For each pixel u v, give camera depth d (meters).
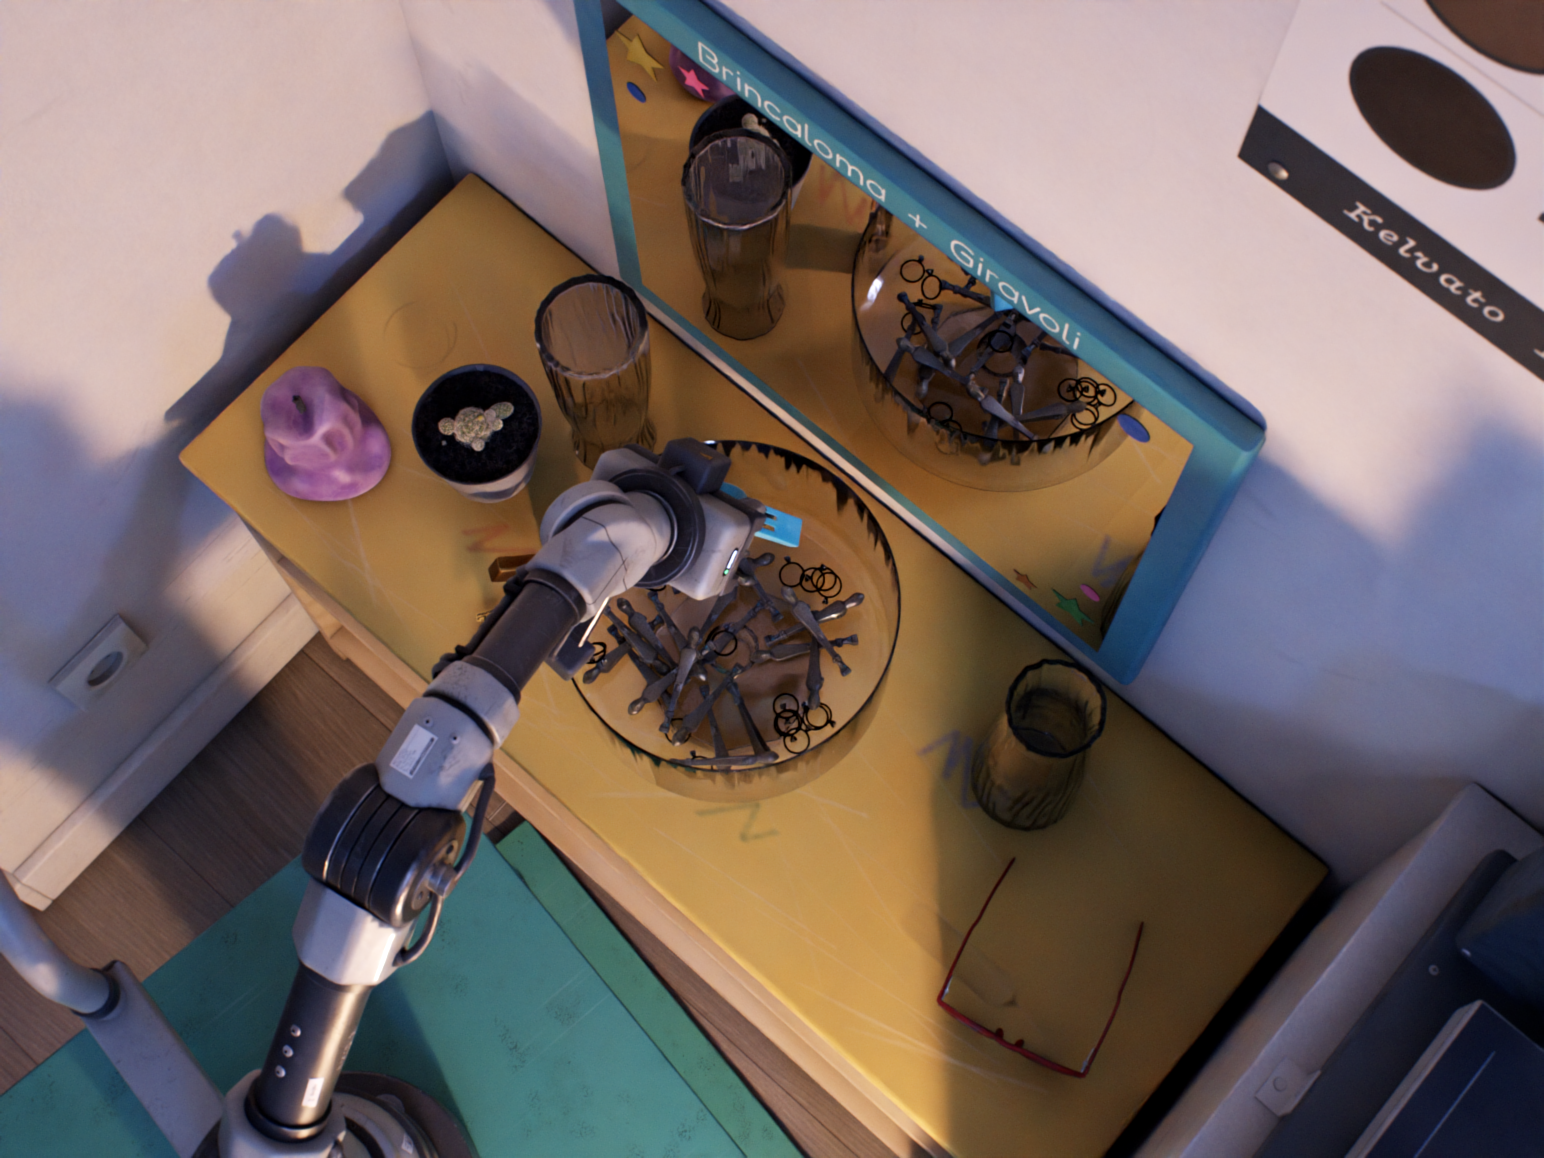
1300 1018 1.207
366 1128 1.305
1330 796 1.445
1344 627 1.224
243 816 2.135
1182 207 1.000
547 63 1.450
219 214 1.566
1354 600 1.188
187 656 2.021
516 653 1.093
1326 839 1.515
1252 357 1.061
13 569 1.663
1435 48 0.785
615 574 1.135
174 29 1.381
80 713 1.919
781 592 1.530
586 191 1.595
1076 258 1.115
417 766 1.053
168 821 2.135
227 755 2.157
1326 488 1.111
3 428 1.524
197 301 1.620
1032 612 1.597
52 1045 2.063
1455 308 0.902
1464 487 1.010
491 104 1.599
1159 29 0.903
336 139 1.627
